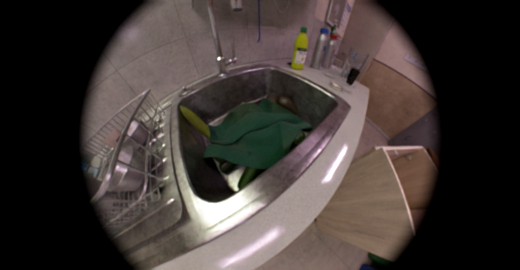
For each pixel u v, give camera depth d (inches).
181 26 6.21
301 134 8.57
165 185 4.46
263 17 10.83
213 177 8.75
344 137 6.35
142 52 5.16
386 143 44.82
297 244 22.34
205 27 8.20
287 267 17.24
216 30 7.50
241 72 13.82
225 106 16.31
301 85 12.91
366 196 10.26
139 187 3.64
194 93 11.23
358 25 17.02
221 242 2.98
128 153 3.86
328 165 5.17
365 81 45.23
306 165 5.11
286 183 4.62
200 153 9.47
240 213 3.80
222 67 12.01
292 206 4.06
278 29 14.23
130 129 5.37
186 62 10.62
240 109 14.50
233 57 12.16
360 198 11.43
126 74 5.12
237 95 16.36
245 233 3.33
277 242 3.05
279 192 4.38
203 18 6.97
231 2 3.09
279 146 10.21
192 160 6.71
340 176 4.69
